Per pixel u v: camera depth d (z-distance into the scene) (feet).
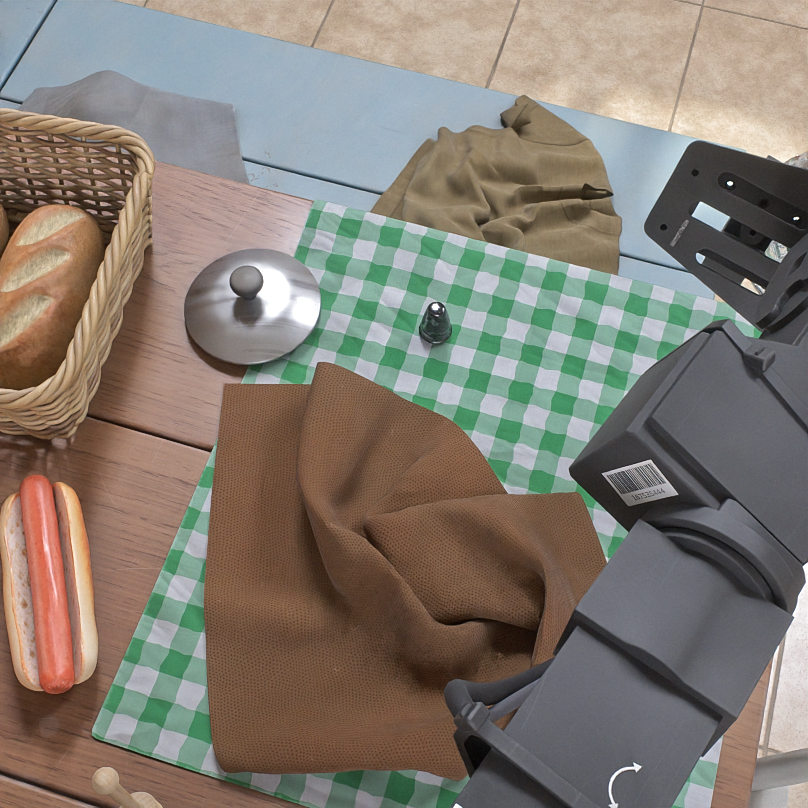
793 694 4.732
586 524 2.342
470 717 0.864
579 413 2.466
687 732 0.910
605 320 2.572
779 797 3.183
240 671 2.201
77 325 2.245
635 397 1.082
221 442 2.425
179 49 4.315
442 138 4.011
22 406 2.184
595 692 0.921
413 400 2.478
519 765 0.865
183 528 2.340
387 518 2.247
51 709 2.174
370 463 2.394
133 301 2.594
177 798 2.101
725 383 1.038
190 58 4.294
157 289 2.609
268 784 2.109
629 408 1.063
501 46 6.382
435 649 2.147
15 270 2.410
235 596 2.258
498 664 2.201
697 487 0.995
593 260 3.859
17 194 2.681
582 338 2.552
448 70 6.287
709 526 0.977
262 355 2.489
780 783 3.028
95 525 2.345
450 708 0.925
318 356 2.527
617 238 3.919
